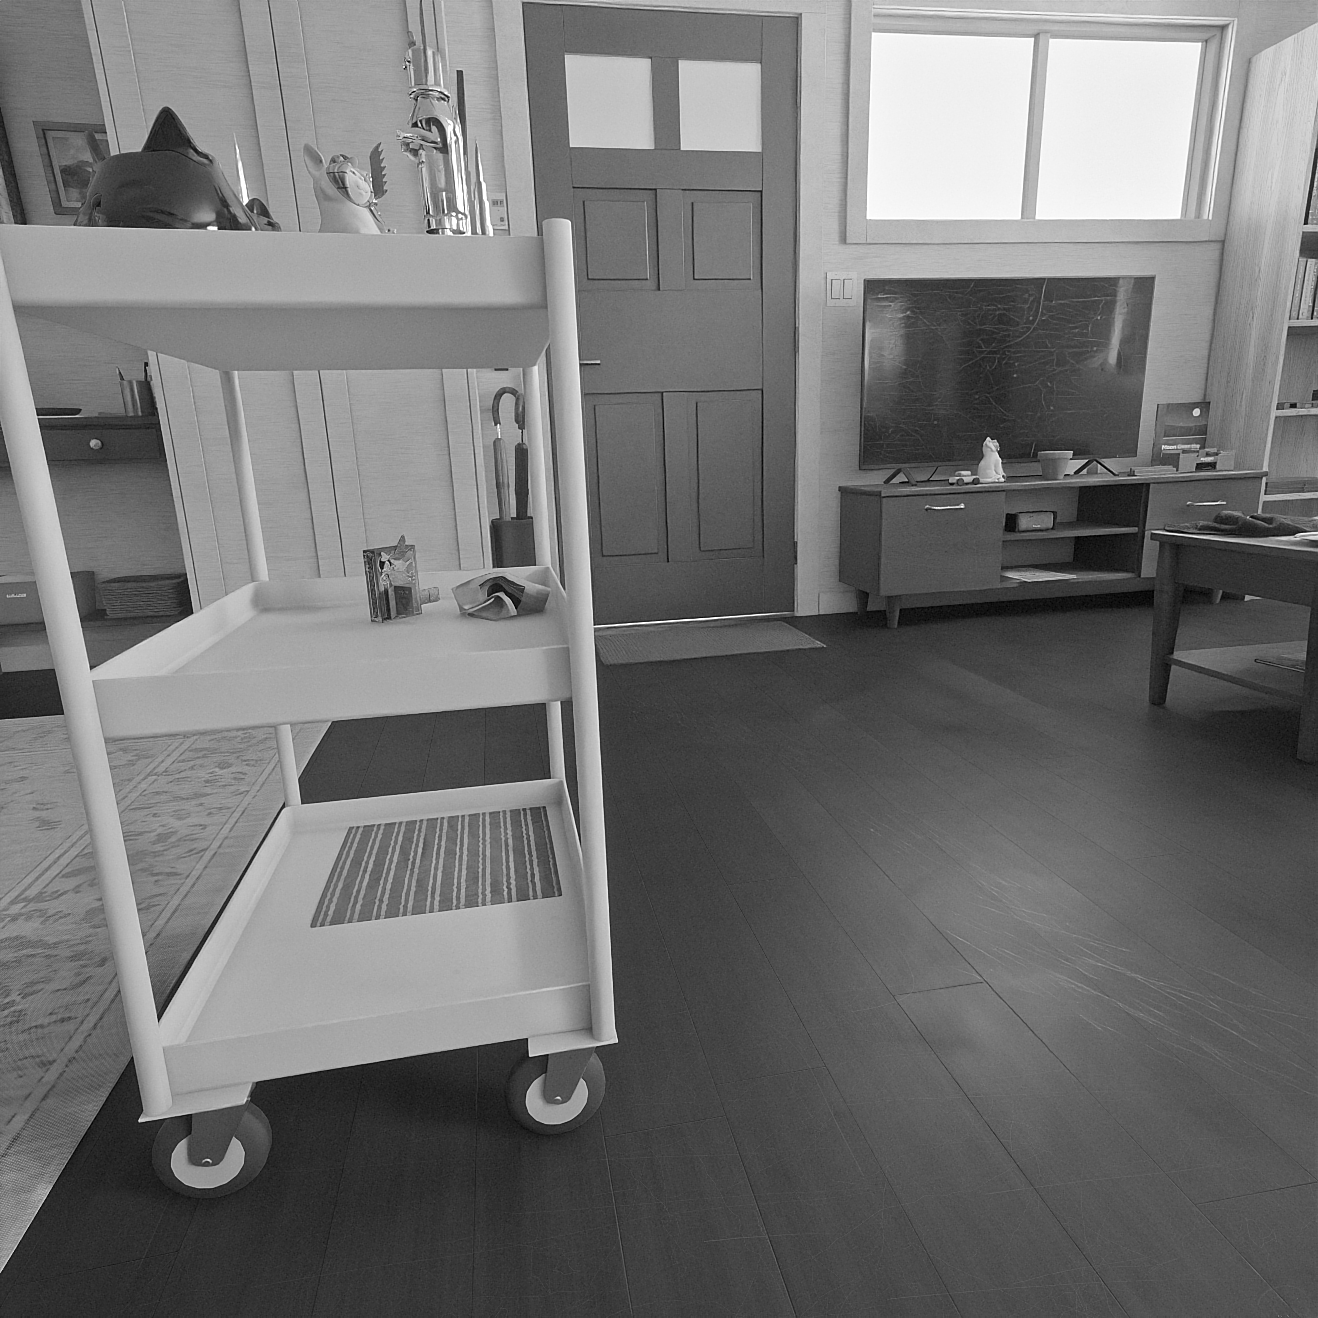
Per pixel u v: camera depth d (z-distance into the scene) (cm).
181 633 94.6
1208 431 358.3
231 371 117.3
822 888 137.1
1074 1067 97.5
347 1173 86.6
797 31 300.7
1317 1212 79.6
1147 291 325.5
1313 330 344.7
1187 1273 74.1
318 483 245.1
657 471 326.9
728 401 325.3
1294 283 324.4
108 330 77.6
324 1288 75.1
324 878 117.5
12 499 288.6
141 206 68.5
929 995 110.4
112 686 71.2
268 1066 81.4
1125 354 329.6
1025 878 138.3
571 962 96.3
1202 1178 83.2
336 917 107.4
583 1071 87.7
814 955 119.5
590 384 314.0
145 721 72.3
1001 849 148.1
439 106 72.8
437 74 73.5
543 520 129.2
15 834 167.3
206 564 244.5
